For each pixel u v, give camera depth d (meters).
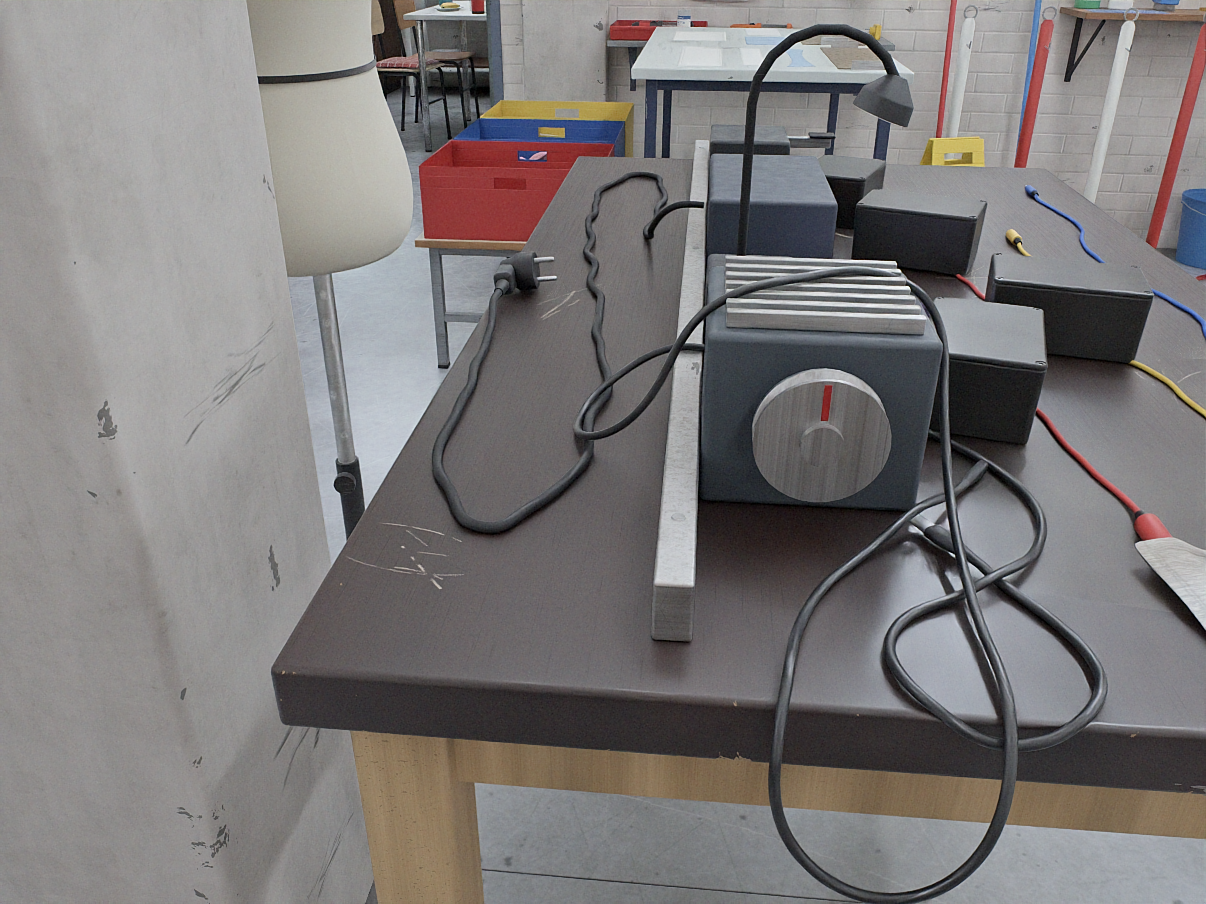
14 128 0.591
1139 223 4.082
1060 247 1.089
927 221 0.980
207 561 0.839
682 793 0.531
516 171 2.648
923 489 0.617
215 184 0.819
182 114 0.761
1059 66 3.835
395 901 0.576
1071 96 3.881
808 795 0.522
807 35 0.729
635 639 0.487
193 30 0.770
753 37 3.184
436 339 2.921
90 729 0.831
